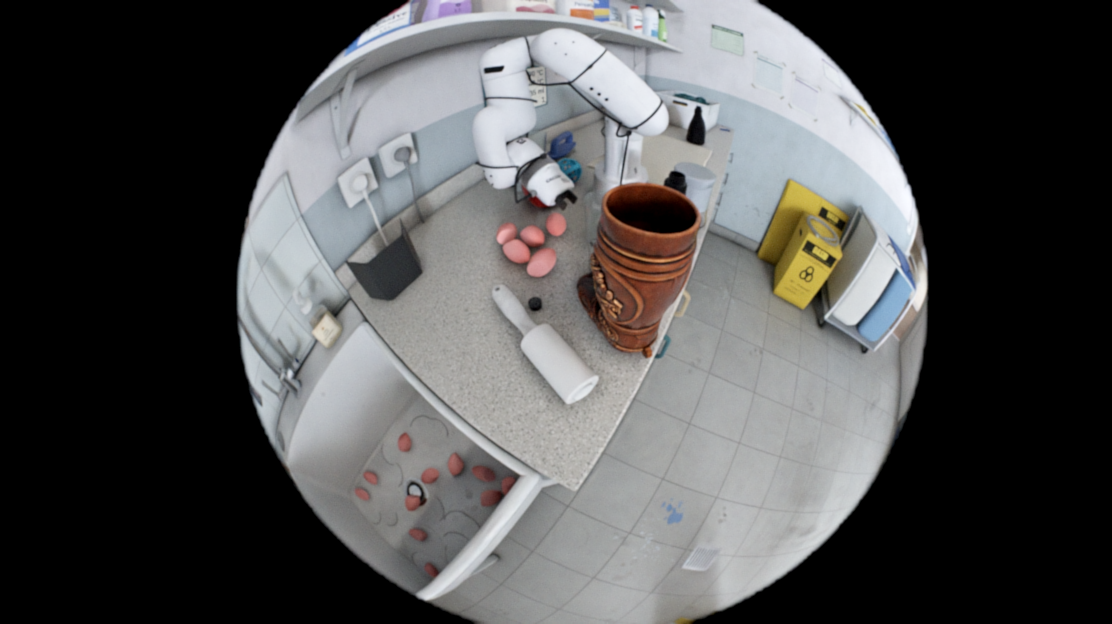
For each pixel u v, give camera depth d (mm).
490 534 239
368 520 356
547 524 851
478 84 551
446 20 175
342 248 440
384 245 544
